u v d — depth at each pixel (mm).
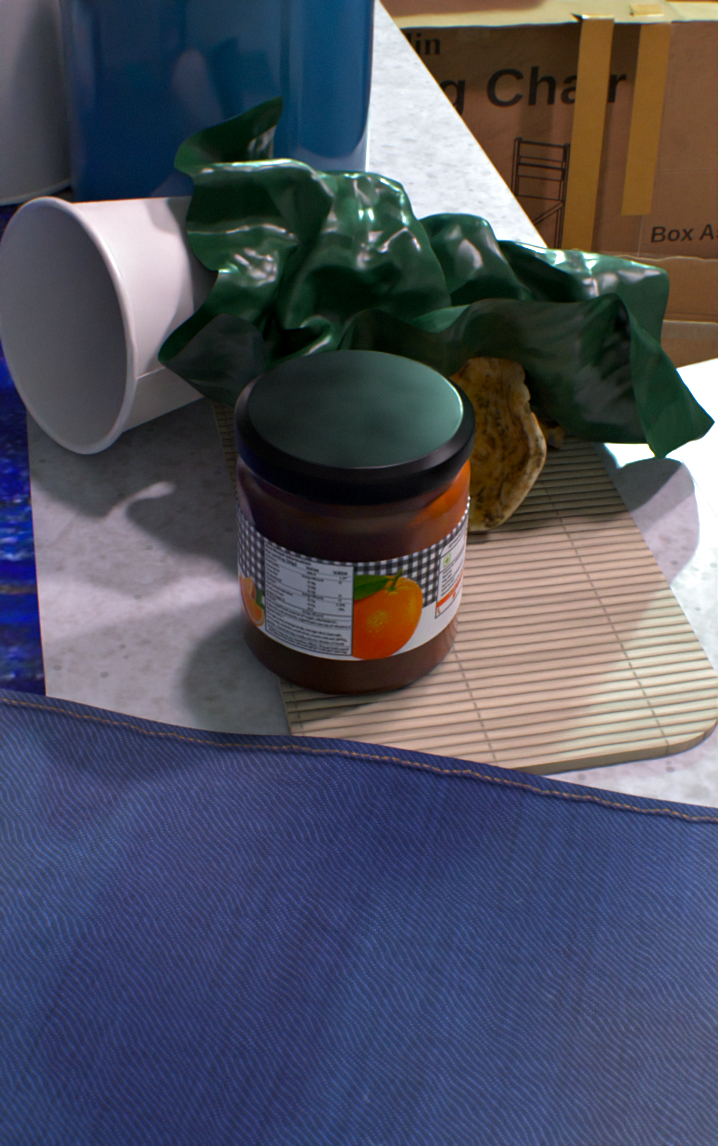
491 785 433
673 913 402
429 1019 375
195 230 520
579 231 2292
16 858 407
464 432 426
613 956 391
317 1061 365
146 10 587
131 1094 353
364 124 665
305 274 522
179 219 527
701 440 1327
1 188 702
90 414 564
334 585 430
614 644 480
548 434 549
